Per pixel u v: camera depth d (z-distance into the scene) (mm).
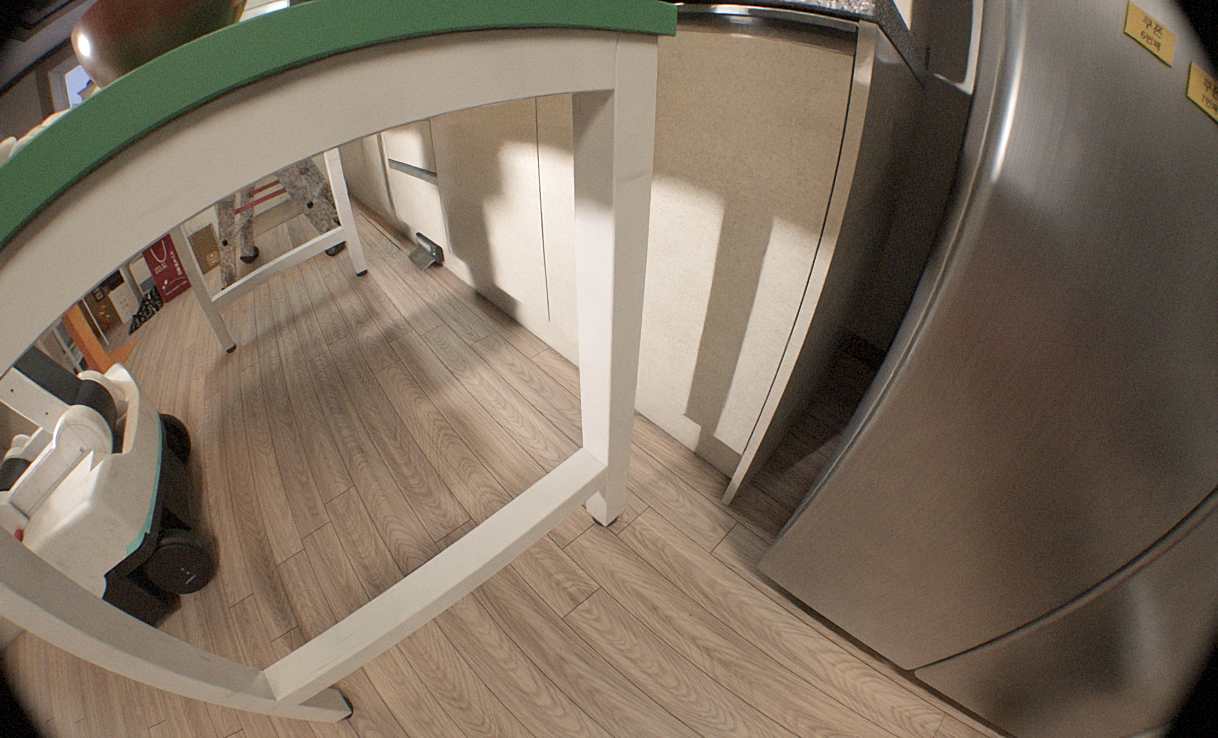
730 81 359
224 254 1258
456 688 470
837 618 474
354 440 841
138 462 384
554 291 837
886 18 217
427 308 1234
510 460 827
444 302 1257
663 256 575
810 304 436
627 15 205
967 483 255
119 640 86
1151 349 79
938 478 281
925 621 335
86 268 62
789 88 317
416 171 1135
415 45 143
